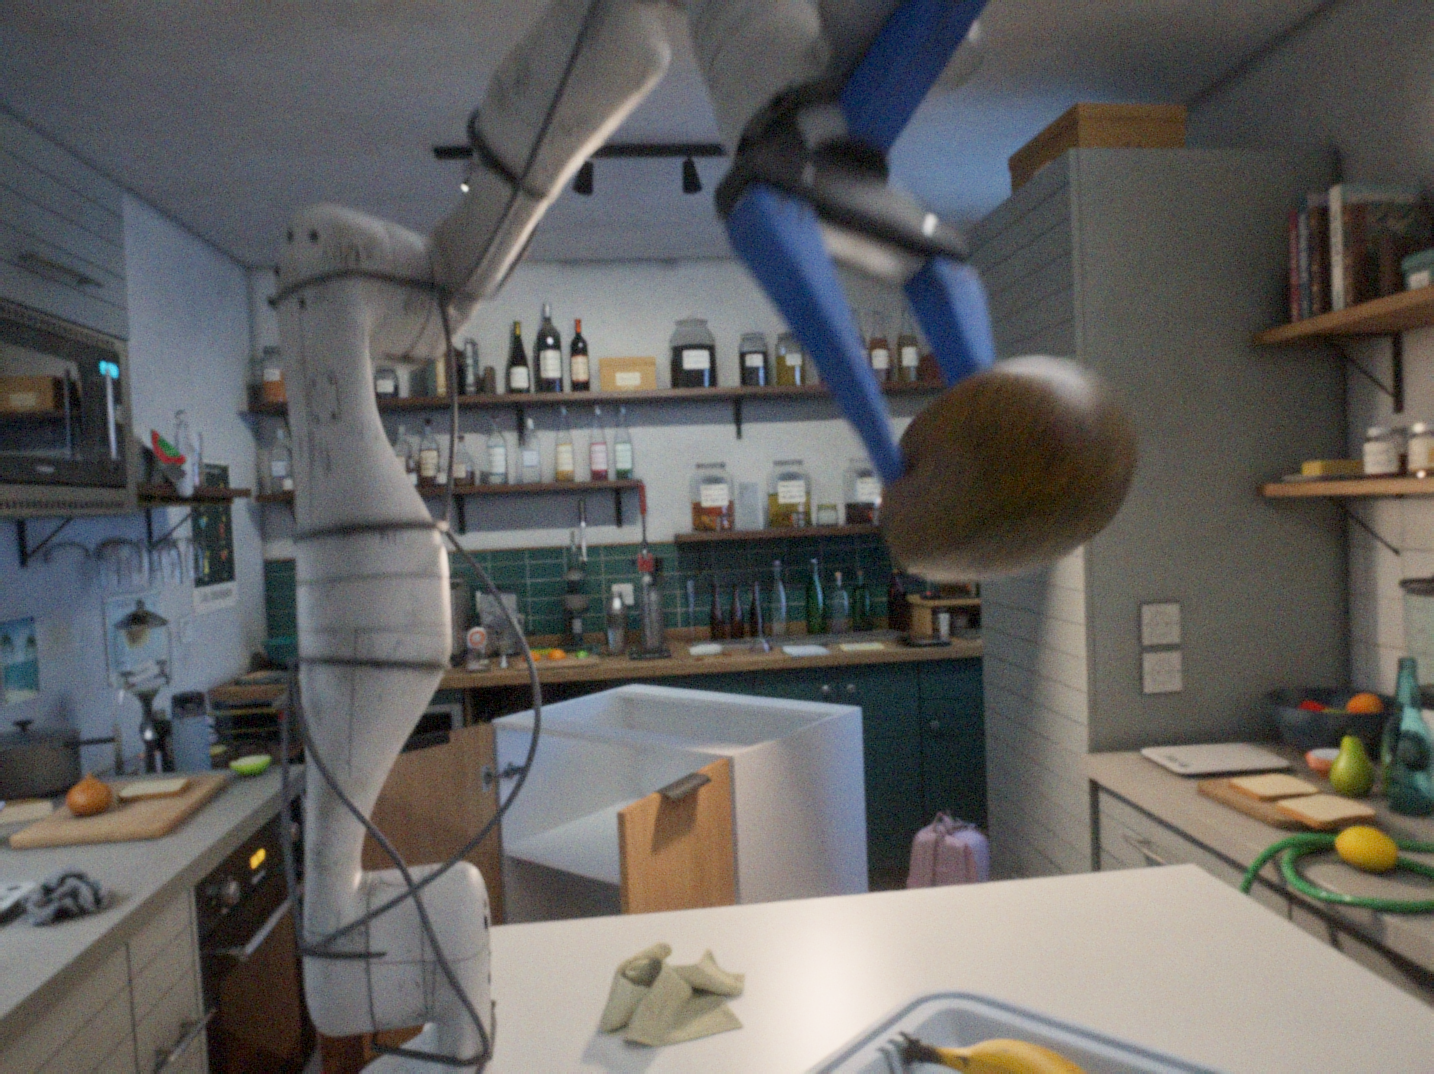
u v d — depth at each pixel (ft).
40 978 3.927
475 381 12.462
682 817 6.425
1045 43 7.234
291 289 2.003
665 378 13.175
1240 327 6.712
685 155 9.052
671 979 3.523
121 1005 4.585
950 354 1.367
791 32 1.376
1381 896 4.161
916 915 4.348
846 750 8.282
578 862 8.186
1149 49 7.391
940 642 11.698
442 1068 1.898
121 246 7.018
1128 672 6.704
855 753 8.401
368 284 1.980
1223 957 3.816
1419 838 4.806
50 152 6.146
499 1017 3.613
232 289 12.062
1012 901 4.449
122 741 8.937
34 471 5.835
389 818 7.860
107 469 6.664
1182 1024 3.352
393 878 1.960
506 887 8.633
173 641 10.060
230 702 10.991
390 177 9.496
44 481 5.937
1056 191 6.768
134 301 9.545
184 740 7.894
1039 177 7.021
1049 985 3.669
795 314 1.183
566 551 13.089
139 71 7.010
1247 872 4.693
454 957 1.871
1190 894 4.426
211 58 6.877
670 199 10.588
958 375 1.354
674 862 6.326
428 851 8.094
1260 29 7.115
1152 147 7.310
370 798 1.961
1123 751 6.690
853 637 12.516
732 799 7.056
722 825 6.893
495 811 8.537
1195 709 6.762
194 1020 5.175
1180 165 6.635
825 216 1.303
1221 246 6.681
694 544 13.258
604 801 9.624
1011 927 4.181
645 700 9.877
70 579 8.216
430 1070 1.917
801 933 4.219
